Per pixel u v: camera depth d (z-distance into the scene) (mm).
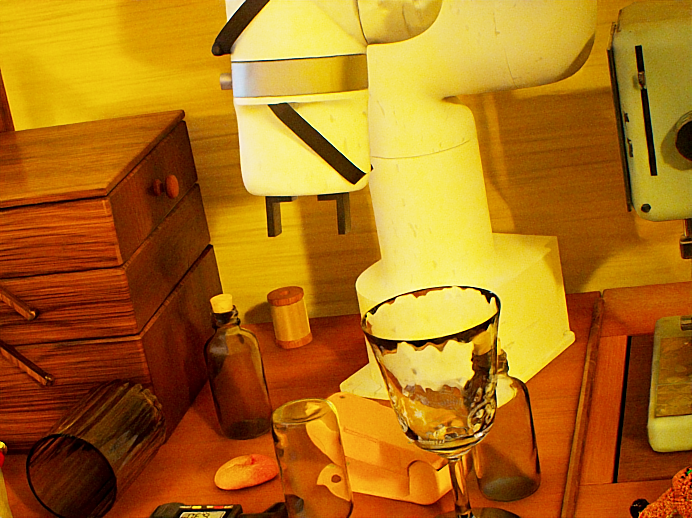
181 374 1333
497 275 1259
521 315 1262
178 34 1422
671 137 1080
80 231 1238
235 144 1448
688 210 1097
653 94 1072
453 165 1225
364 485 1162
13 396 1307
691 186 1089
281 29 985
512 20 1161
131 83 1448
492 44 1170
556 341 1304
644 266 1407
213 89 1434
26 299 1271
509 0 1163
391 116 1212
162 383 1294
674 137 1080
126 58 1441
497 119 1388
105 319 1261
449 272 1249
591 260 1416
